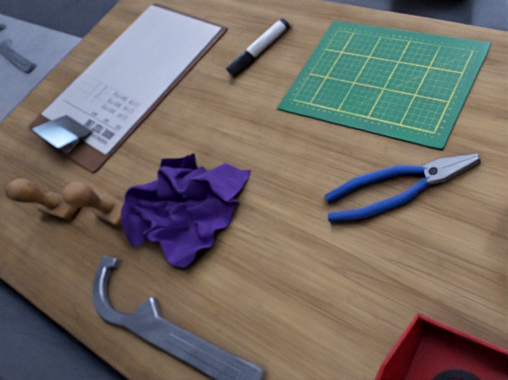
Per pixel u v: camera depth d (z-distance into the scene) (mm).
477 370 389
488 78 549
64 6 2788
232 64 652
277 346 447
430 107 545
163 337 471
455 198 480
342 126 568
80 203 528
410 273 451
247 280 492
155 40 753
